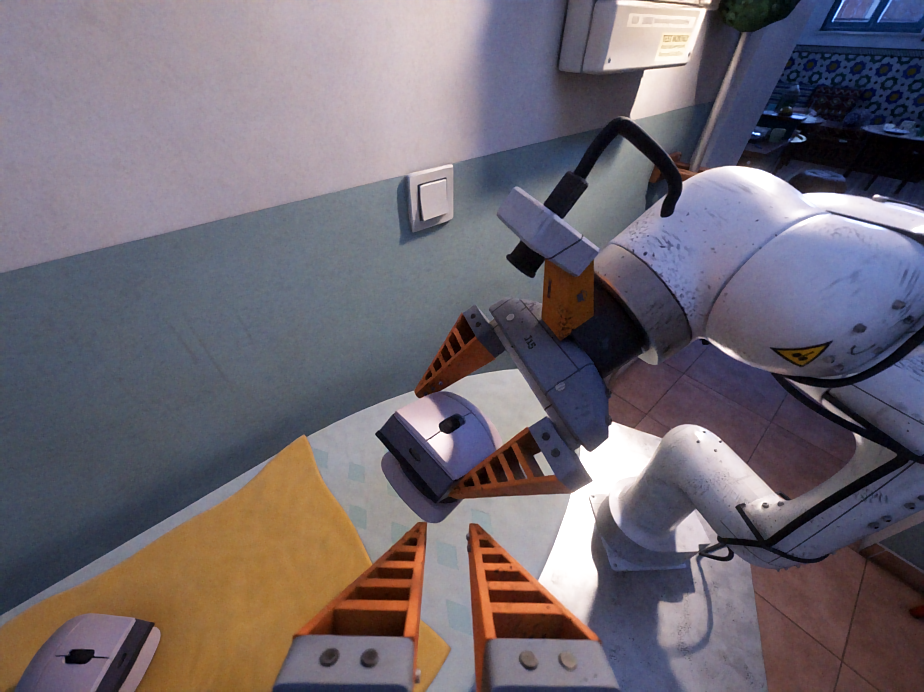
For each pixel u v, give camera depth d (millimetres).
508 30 473
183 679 342
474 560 134
